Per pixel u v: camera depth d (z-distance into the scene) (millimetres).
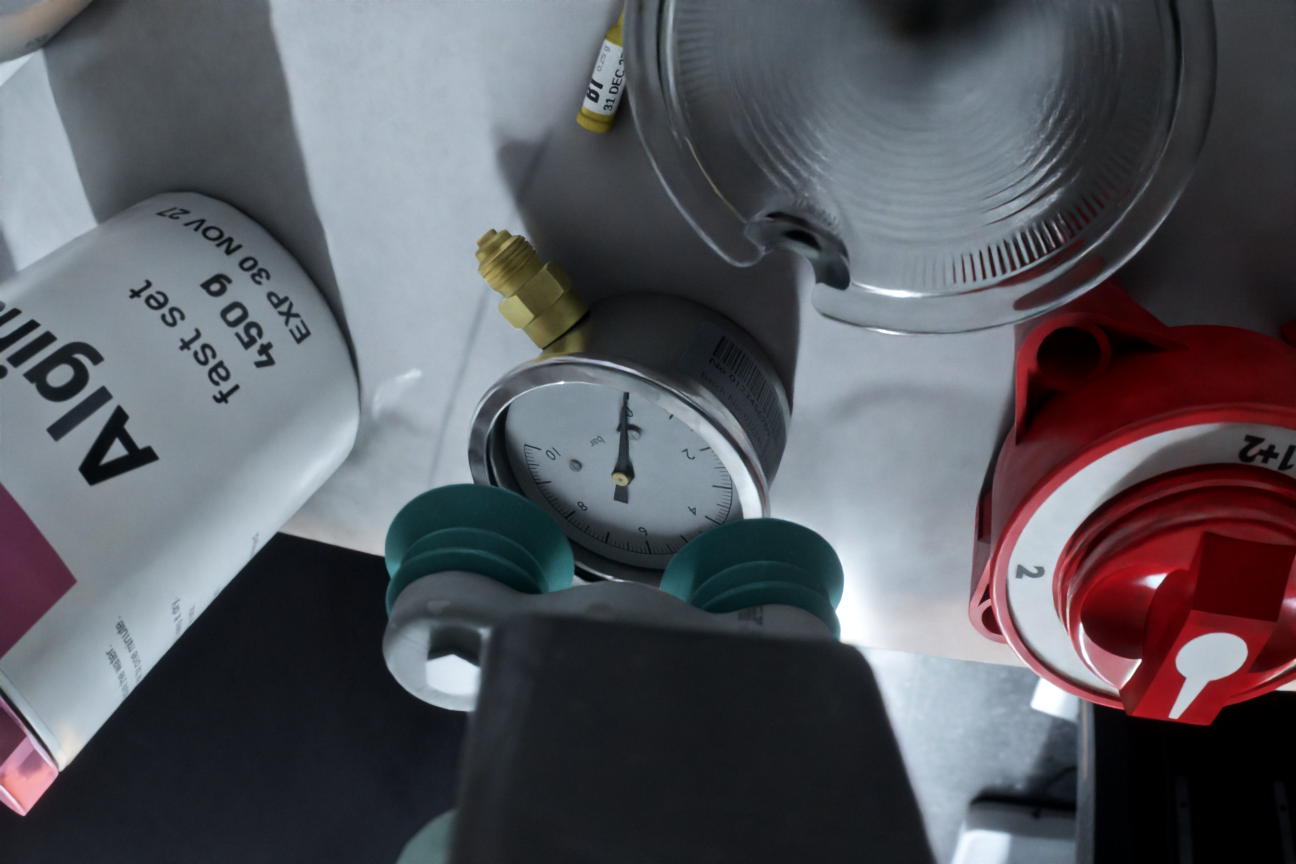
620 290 190
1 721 129
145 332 174
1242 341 117
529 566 128
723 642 62
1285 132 121
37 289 166
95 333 164
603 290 191
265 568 1421
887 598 218
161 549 169
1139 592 124
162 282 183
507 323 206
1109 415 118
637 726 53
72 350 159
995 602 140
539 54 162
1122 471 118
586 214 181
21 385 147
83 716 153
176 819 1200
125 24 190
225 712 1325
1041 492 124
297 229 212
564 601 117
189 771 1236
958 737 1707
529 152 177
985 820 1750
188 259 192
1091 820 571
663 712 55
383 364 230
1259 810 505
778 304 179
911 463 190
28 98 219
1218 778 539
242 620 1368
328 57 178
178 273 187
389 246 205
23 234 261
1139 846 512
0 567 131
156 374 172
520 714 52
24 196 248
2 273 282
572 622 62
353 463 262
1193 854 493
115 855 1064
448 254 200
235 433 190
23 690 133
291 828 1489
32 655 135
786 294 177
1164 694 118
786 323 181
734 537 135
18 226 260
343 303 222
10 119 228
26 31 177
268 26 177
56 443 148
